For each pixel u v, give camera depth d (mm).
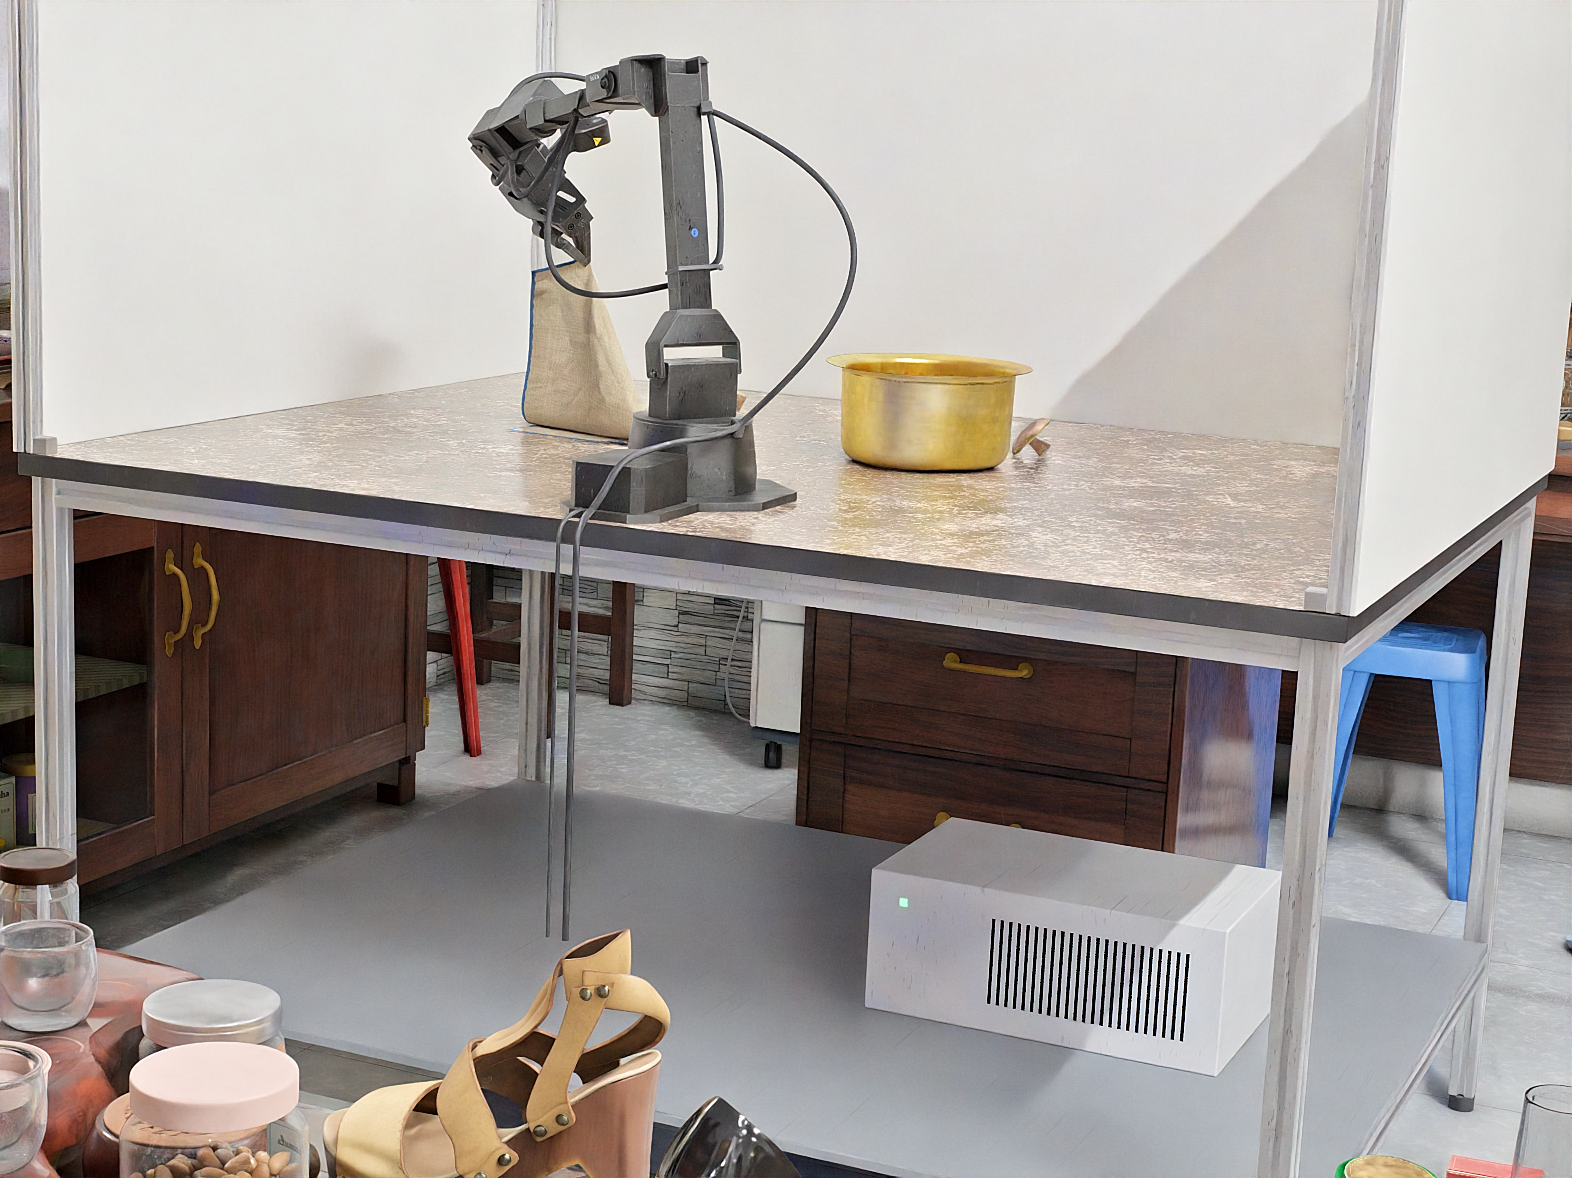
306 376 3233
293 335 3198
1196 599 2241
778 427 3235
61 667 2811
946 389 2872
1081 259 3377
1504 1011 3678
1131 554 2438
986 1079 2728
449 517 2549
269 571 3999
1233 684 3788
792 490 2673
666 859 3451
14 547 3447
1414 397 2303
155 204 2927
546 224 2722
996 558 2385
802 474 2851
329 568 4150
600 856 3452
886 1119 2611
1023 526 2570
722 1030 2836
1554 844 4537
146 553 3730
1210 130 3279
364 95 3275
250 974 2946
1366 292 2142
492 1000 2897
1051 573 2322
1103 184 3348
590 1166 1523
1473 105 2393
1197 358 3332
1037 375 3427
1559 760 4550
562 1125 1511
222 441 2908
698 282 2634
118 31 2834
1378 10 2098
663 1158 1235
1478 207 2480
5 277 4018
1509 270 2688
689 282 2627
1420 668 4167
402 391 3432
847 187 3499
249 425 3046
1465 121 2367
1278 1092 2298
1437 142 2260
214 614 3816
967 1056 2791
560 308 3075
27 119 2692
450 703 5203
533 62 3641
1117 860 2966
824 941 3147
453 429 3088
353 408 3239
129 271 2899
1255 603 2224
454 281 3521
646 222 3635
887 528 2523
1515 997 3738
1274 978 2275
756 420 3294
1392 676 4650
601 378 3024
